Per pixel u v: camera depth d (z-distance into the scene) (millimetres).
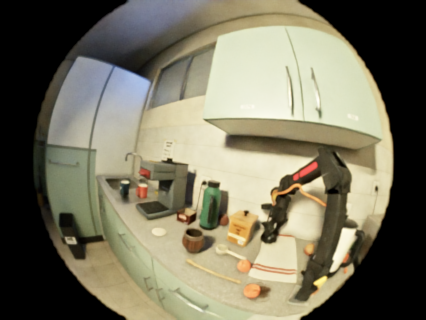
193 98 988
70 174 741
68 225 605
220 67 502
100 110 971
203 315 241
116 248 731
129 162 1408
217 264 359
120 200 697
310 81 303
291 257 369
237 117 450
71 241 459
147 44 1253
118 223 598
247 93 431
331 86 258
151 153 1239
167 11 661
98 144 1030
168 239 464
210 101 517
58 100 435
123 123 1260
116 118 1168
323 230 203
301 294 138
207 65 1028
